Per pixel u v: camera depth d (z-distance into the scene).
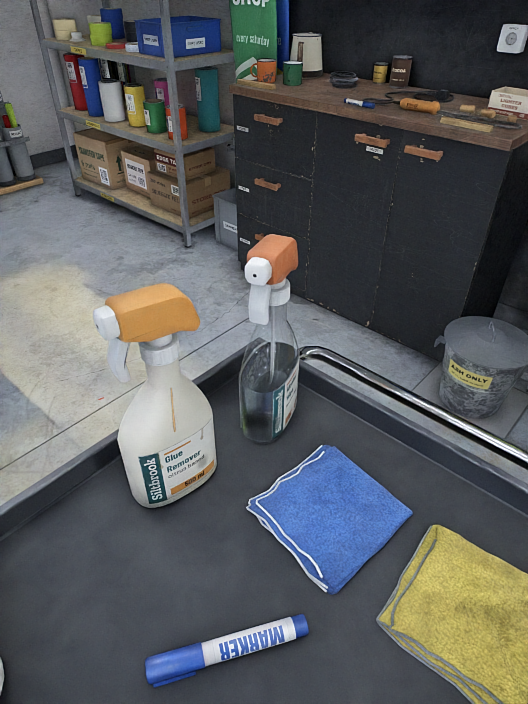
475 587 0.447
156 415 0.455
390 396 0.660
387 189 1.851
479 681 0.390
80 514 0.516
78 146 3.277
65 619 0.434
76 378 1.990
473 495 0.536
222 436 0.601
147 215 3.010
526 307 2.217
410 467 0.565
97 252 2.835
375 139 1.745
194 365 2.056
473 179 1.625
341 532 0.491
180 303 0.410
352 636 0.425
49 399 1.895
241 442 0.593
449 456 0.555
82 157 3.309
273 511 0.509
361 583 0.461
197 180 2.845
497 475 0.522
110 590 0.454
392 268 2.000
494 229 1.728
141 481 0.490
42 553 0.482
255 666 0.406
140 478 0.487
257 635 0.408
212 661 0.398
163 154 2.851
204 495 0.535
